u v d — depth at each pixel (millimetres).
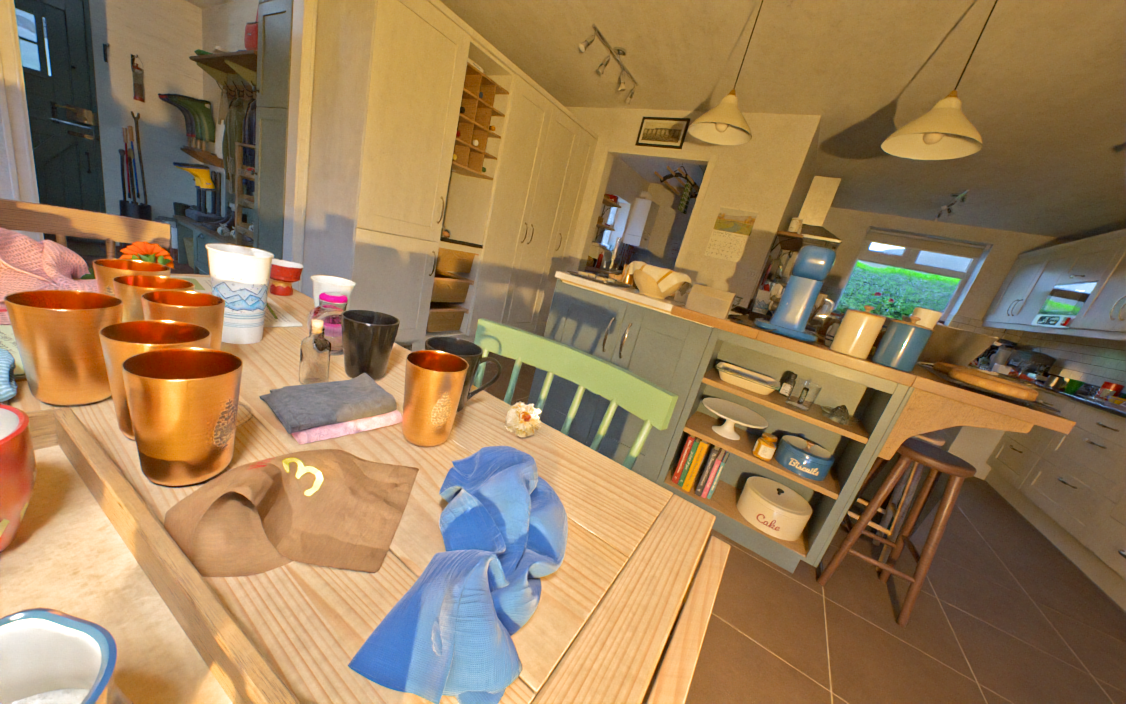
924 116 1438
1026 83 1981
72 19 3211
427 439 490
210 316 487
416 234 2493
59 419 339
